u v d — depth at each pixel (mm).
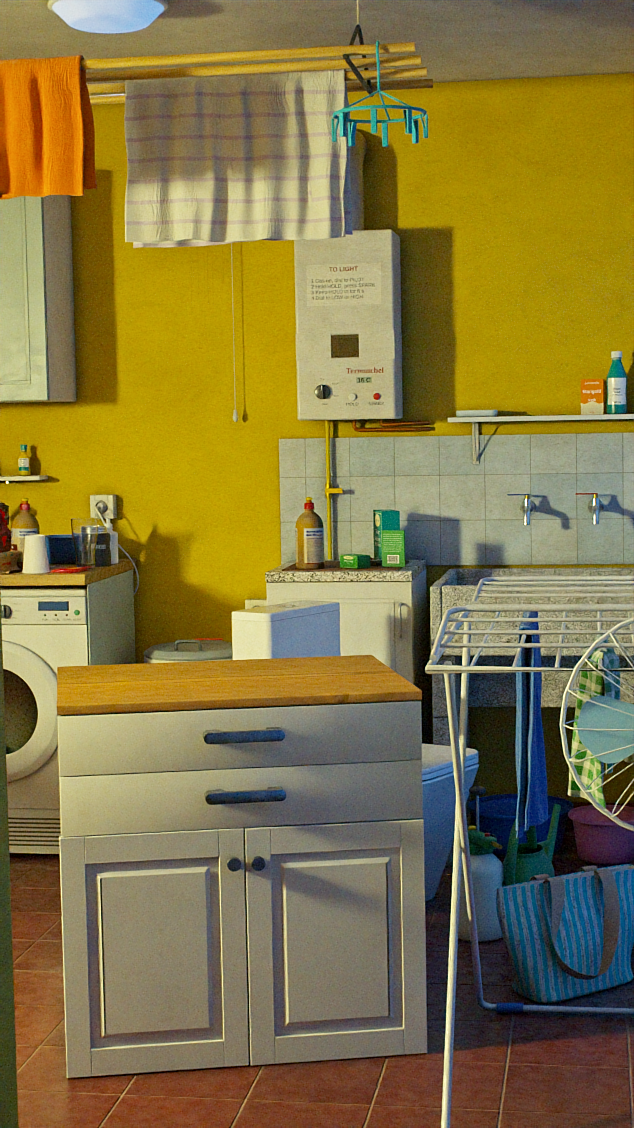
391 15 4772
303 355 5654
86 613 5452
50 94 3922
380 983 3738
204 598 5999
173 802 3647
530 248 5733
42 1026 3986
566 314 5732
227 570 5978
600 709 2824
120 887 3643
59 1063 3752
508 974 4293
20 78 3931
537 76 5664
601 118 5664
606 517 5758
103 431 6006
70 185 3935
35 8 4614
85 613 5446
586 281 5714
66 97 3922
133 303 5953
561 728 2832
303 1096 3542
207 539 5980
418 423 5803
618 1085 3568
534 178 5713
